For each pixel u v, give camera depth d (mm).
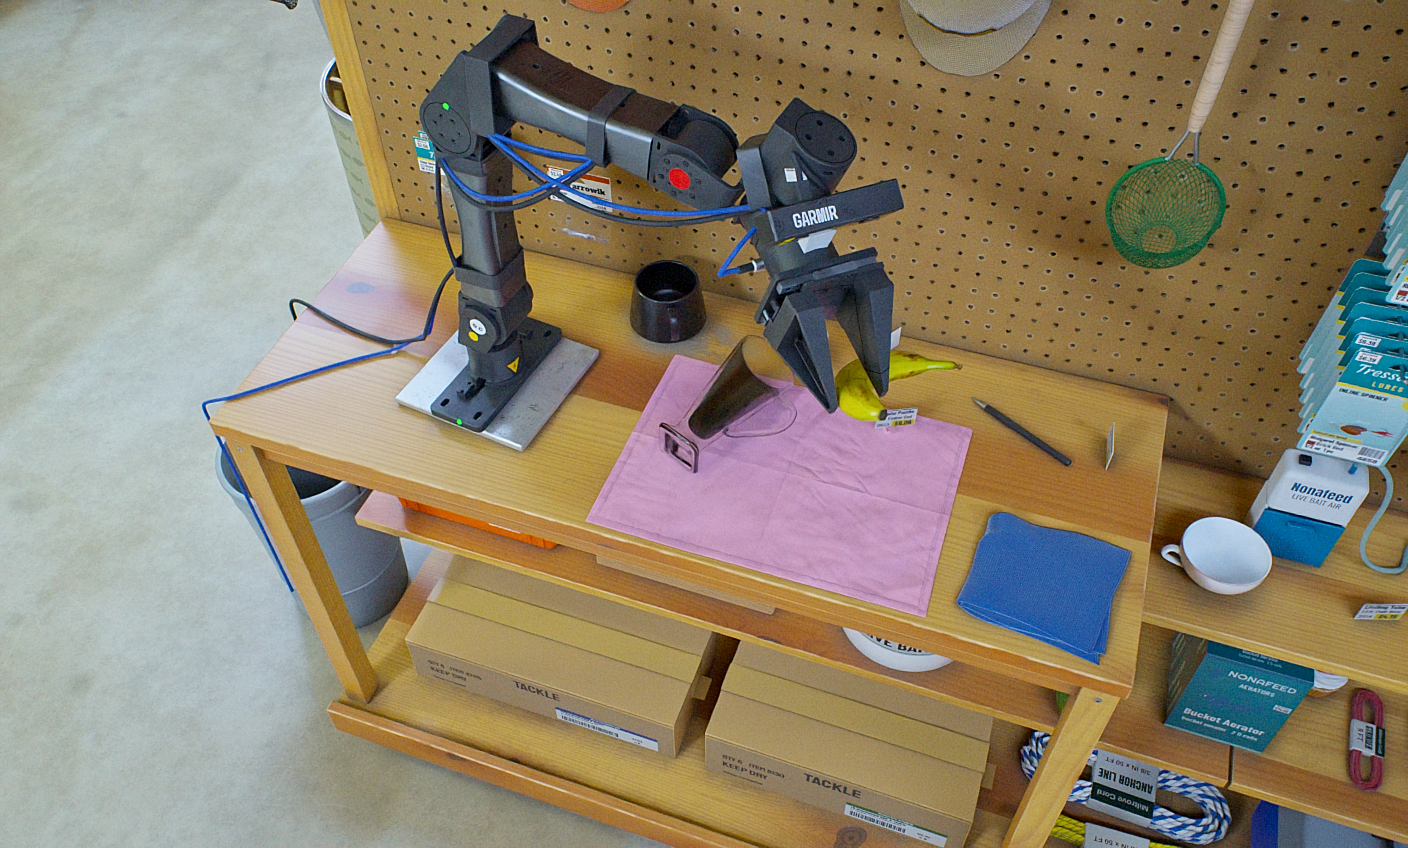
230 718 2026
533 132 1451
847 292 1016
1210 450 1441
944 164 1280
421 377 1427
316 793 1932
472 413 1372
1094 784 1761
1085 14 1111
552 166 1368
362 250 1606
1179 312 1313
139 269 2825
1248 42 1079
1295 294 1247
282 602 2182
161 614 2170
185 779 1954
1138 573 1231
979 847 1731
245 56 3460
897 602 1211
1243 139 1146
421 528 1789
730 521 1284
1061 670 1161
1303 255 1212
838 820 1761
